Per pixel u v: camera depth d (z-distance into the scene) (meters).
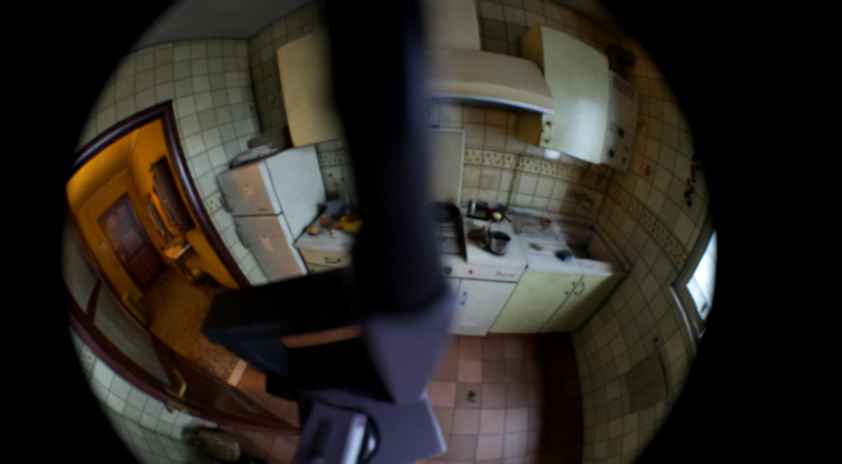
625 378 0.348
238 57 0.711
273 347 0.406
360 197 0.069
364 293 0.116
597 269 0.716
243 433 0.769
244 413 0.610
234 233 1.212
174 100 0.433
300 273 1.354
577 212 1.052
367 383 0.422
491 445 0.718
